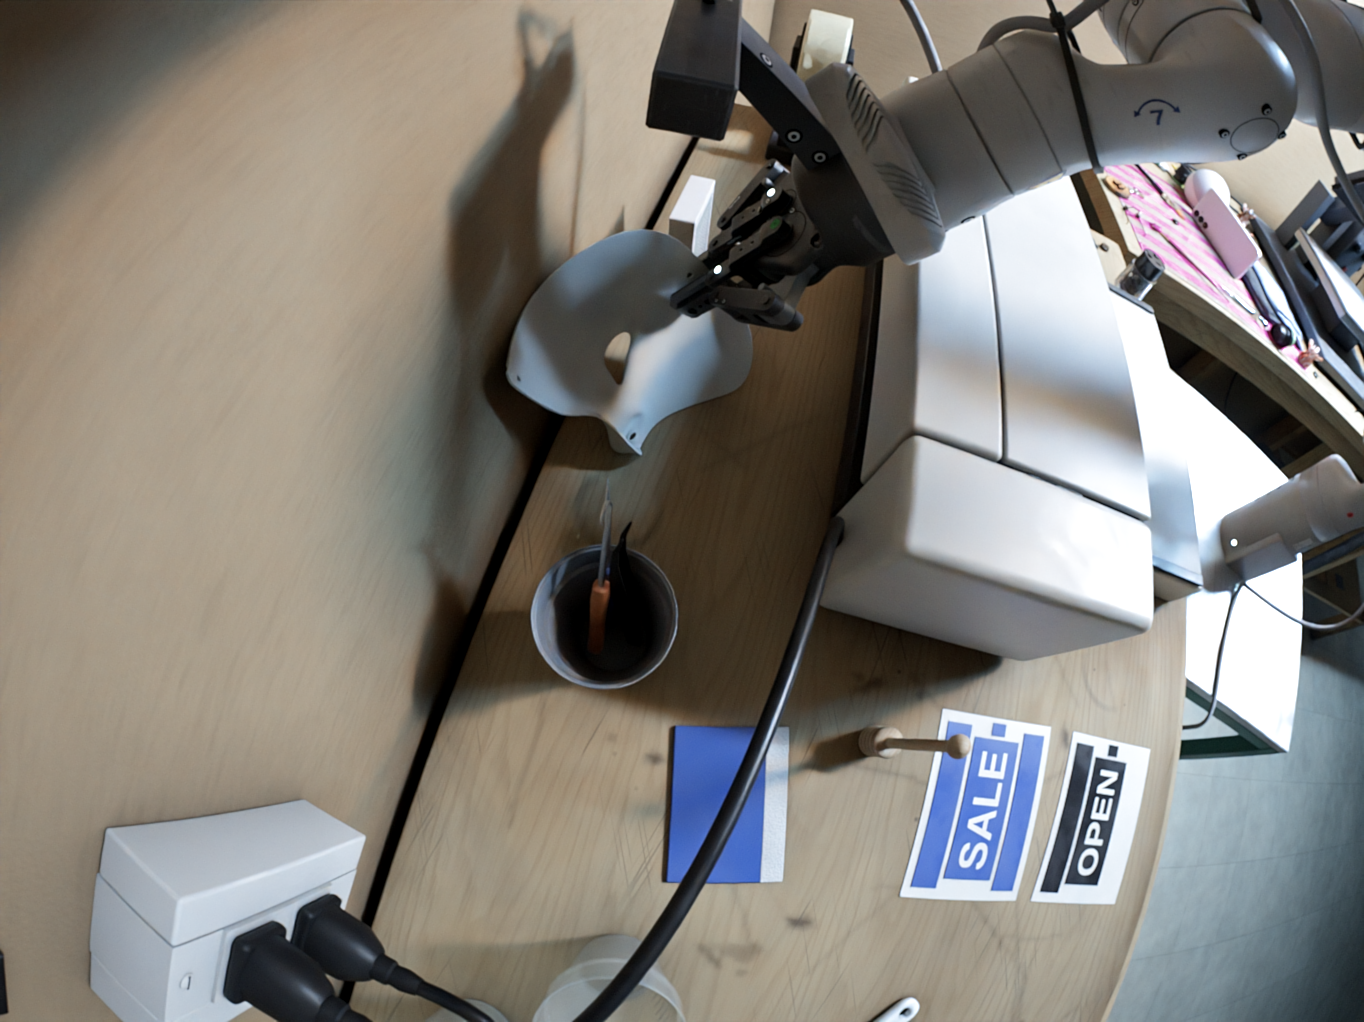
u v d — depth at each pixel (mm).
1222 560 430
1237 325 473
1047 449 232
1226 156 104
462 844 280
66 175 53
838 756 300
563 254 322
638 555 262
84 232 63
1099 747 286
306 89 102
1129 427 238
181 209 85
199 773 128
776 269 270
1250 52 61
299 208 121
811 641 329
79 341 71
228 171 93
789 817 286
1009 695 308
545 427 396
